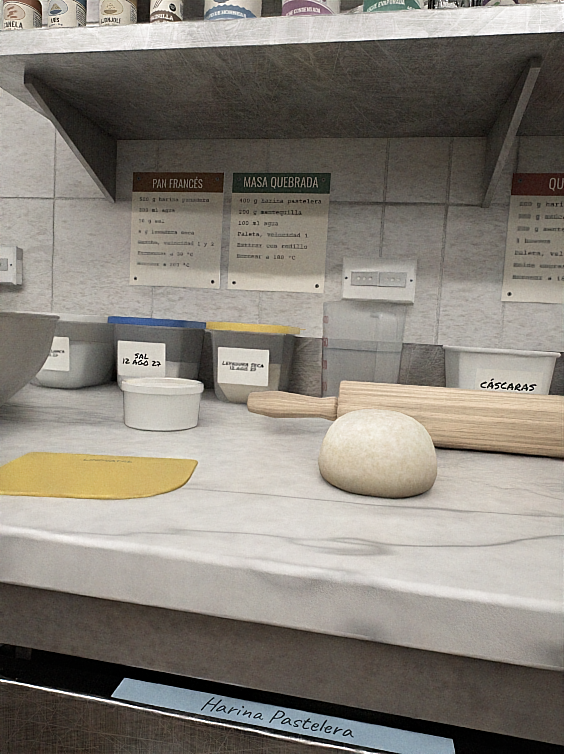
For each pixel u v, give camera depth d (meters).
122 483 0.327
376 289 0.823
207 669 0.252
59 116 0.745
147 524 0.269
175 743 0.251
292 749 0.241
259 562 0.233
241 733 0.245
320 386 0.852
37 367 0.493
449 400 0.484
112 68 0.653
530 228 0.798
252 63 0.620
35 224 0.950
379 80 0.644
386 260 0.818
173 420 0.506
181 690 0.266
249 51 0.594
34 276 0.957
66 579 0.249
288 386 0.862
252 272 0.881
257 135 0.848
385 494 0.331
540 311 0.806
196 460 0.394
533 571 0.240
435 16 0.544
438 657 0.232
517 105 0.622
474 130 0.778
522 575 0.235
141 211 0.909
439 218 0.823
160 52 0.608
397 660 0.235
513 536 0.282
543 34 0.530
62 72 0.671
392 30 0.553
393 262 0.816
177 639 0.254
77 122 0.788
